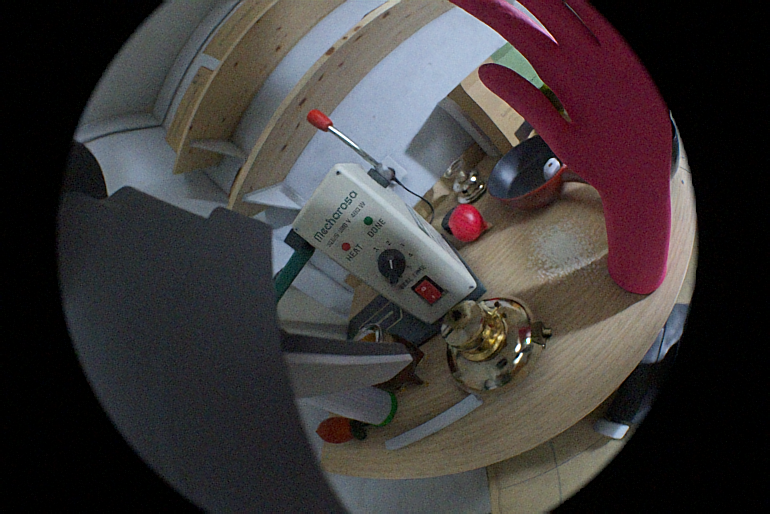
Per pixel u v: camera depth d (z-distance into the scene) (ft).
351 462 0.630
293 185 2.196
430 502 0.627
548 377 0.379
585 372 0.267
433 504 0.599
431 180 2.117
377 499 0.604
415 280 0.846
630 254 0.212
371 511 0.461
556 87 0.188
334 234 0.774
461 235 1.186
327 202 0.727
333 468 0.638
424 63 1.561
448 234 1.606
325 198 0.721
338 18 1.292
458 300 0.888
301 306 1.574
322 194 0.715
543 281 0.641
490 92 1.057
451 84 1.645
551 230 0.730
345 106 1.821
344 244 0.786
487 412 0.465
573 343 0.374
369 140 1.973
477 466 0.296
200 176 2.003
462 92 1.109
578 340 0.363
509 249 0.933
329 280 2.634
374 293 2.070
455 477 0.998
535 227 0.839
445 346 0.886
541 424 0.270
